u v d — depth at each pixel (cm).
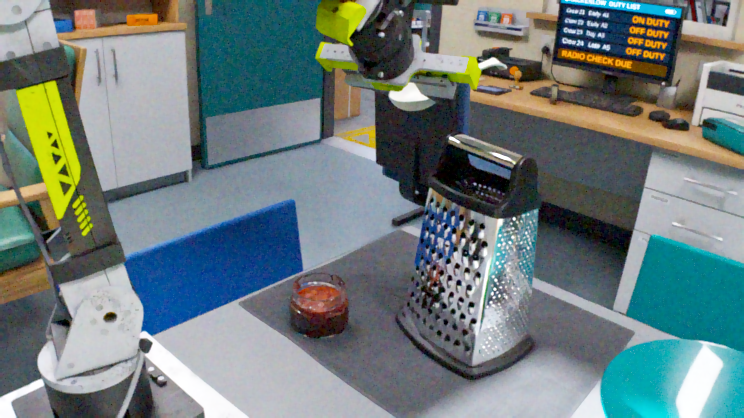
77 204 38.1
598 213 260.8
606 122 181.3
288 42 344.3
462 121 167.7
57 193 36.9
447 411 55.2
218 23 303.4
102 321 42.2
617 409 49.6
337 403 55.8
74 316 40.9
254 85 335.2
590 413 55.3
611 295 214.7
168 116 283.8
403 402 56.3
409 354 63.8
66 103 35.5
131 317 43.6
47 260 39.3
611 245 257.9
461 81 55.7
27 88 33.5
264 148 355.8
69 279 39.6
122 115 264.3
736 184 155.5
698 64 211.7
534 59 264.6
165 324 74.1
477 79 56.2
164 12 283.0
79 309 40.7
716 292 77.2
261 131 349.9
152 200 281.5
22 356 160.0
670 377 54.9
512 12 265.5
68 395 41.9
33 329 173.4
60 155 36.2
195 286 77.1
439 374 60.7
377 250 88.0
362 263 83.8
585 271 232.8
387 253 87.2
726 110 177.5
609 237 258.4
